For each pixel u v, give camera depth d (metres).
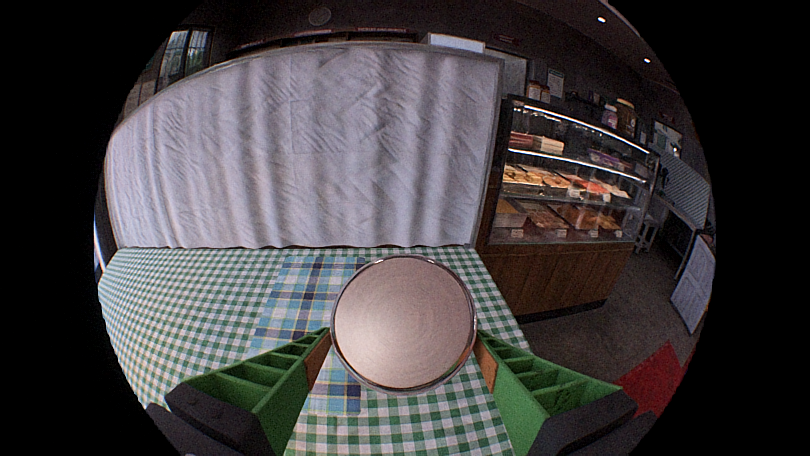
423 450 0.353
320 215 0.842
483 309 0.682
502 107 0.892
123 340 0.332
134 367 0.289
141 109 0.461
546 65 2.644
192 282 0.657
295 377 0.076
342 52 0.589
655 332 1.265
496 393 0.083
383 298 0.119
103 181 0.577
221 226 0.803
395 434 0.381
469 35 2.437
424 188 0.843
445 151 0.773
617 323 1.443
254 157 0.712
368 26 2.299
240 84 0.570
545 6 1.932
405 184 0.823
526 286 1.325
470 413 0.421
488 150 0.759
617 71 2.546
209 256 0.789
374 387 0.099
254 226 0.821
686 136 1.765
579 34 2.282
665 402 0.601
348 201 0.837
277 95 0.624
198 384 0.053
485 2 2.152
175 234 0.786
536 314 1.486
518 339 0.588
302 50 0.536
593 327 1.443
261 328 0.562
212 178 0.708
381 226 0.898
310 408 0.407
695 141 1.482
